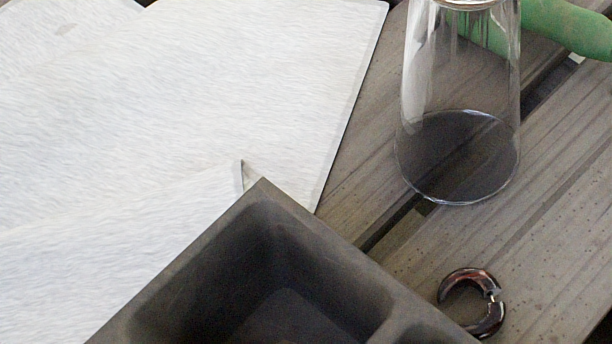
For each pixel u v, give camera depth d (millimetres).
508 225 391
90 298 365
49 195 397
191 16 453
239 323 359
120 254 371
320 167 407
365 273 314
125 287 367
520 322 362
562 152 415
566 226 391
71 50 451
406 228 976
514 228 390
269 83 438
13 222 388
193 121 423
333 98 432
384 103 433
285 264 359
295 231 335
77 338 355
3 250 364
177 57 436
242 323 360
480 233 388
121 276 369
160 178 403
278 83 438
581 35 425
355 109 430
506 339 358
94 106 415
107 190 398
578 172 408
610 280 374
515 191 402
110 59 420
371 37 457
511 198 399
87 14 466
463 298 369
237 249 336
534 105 467
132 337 300
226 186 389
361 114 429
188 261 315
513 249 383
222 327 351
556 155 414
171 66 434
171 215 380
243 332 357
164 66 432
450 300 368
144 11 452
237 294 350
